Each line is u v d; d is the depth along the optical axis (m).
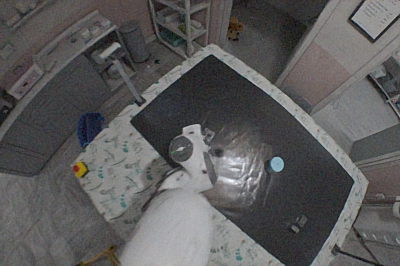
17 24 0.591
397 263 0.864
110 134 0.800
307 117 0.900
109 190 0.710
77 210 1.427
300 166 0.800
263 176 0.776
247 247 0.664
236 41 2.314
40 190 1.430
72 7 0.975
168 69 2.055
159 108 0.860
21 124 0.945
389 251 0.934
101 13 1.288
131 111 0.848
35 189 1.422
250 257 0.648
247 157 0.802
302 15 2.550
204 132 0.602
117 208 0.687
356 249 1.388
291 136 0.852
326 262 0.627
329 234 0.681
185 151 0.395
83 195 1.490
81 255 1.259
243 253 0.654
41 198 1.400
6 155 0.911
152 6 1.585
